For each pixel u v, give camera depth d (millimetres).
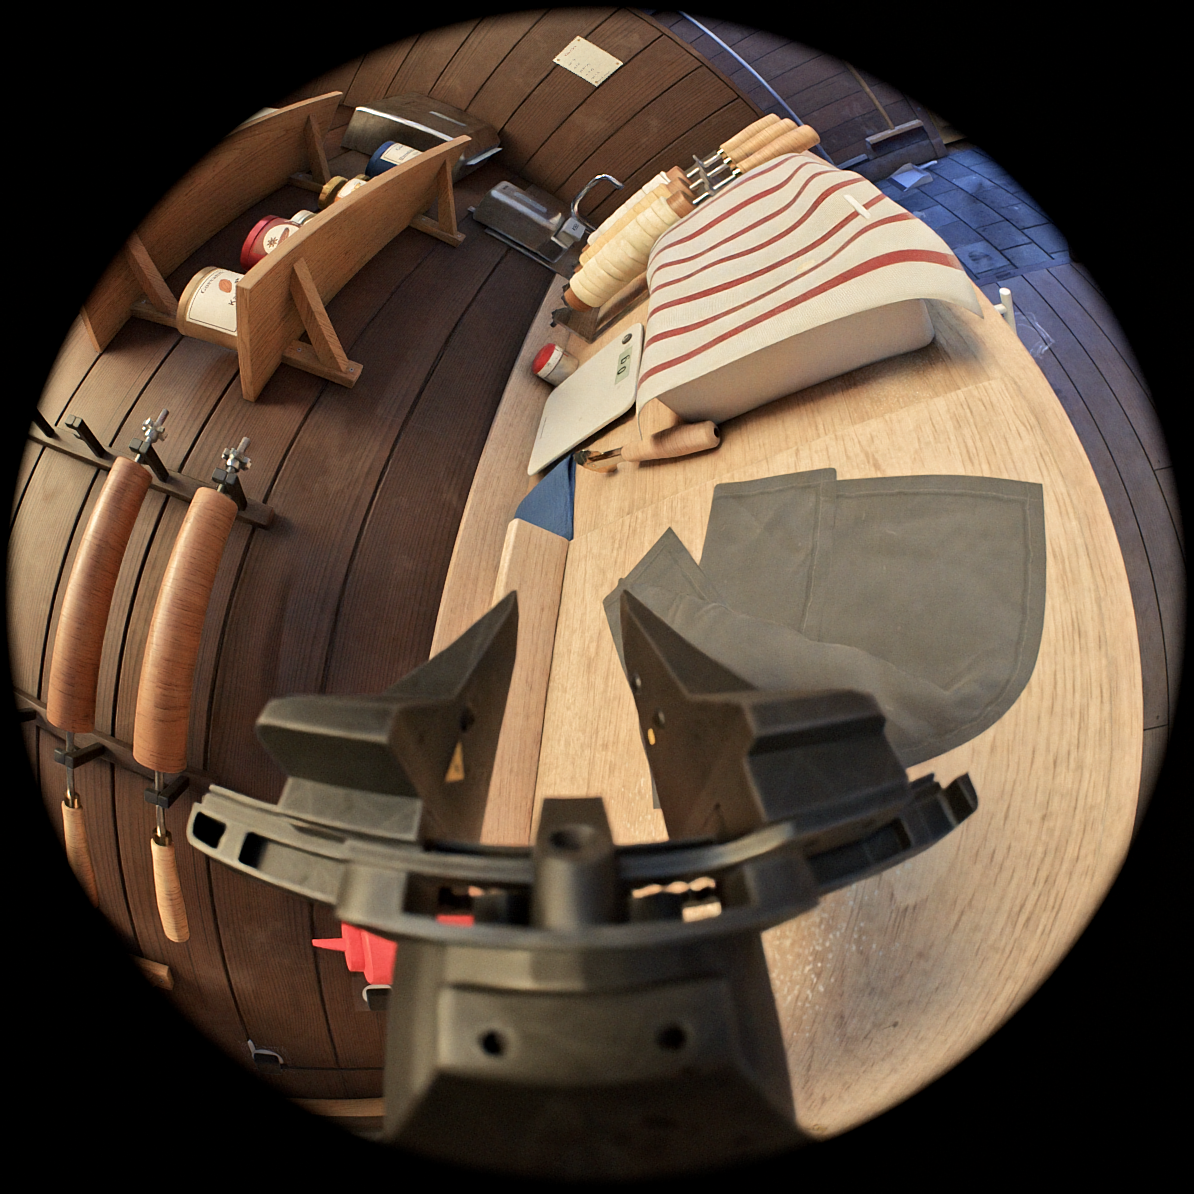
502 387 585
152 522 241
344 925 144
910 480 148
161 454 245
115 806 154
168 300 188
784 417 243
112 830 137
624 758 252
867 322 158
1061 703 72
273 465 352
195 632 223
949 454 132
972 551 118
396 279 466
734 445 275
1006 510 105
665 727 88
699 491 268
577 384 504
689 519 269
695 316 266
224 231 237
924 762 116
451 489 510
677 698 79
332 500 402
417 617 459
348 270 376
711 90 362
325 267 297
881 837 57
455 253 545
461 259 553
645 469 355
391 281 460
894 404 175
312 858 50
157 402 231
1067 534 79
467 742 79
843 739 53
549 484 477
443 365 518
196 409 274
